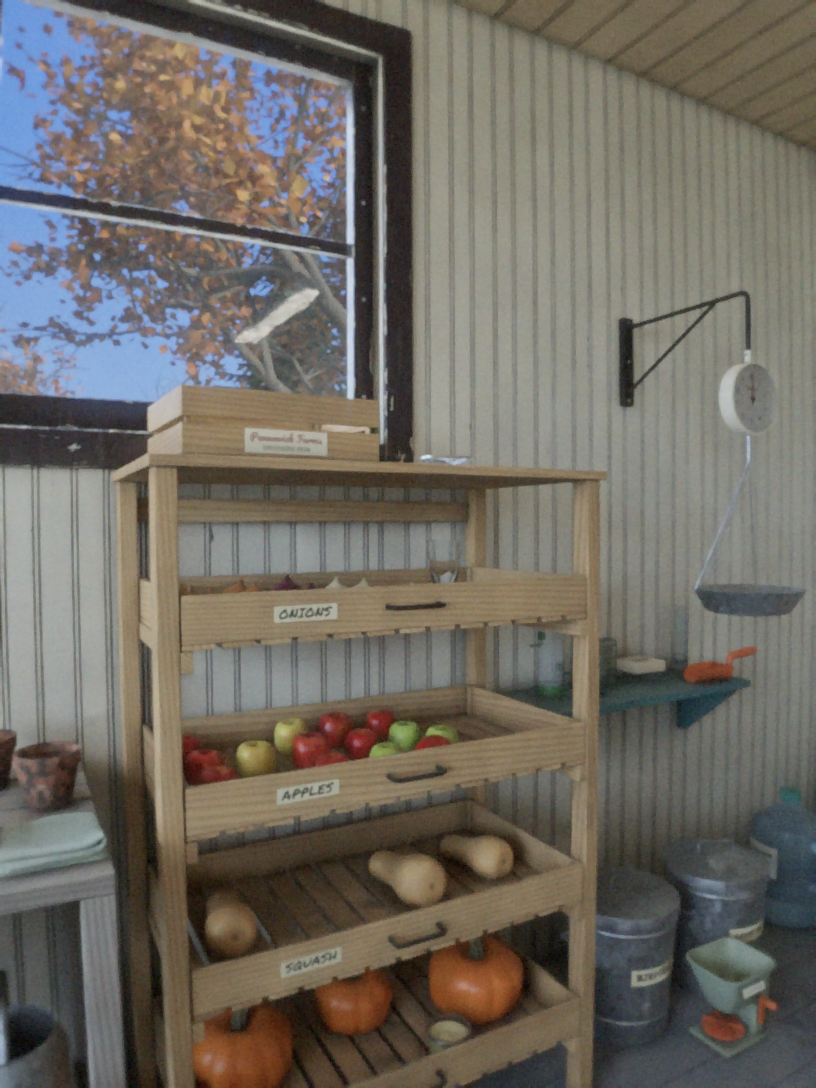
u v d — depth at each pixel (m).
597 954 1.726
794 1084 1.562
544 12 1.915
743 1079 1.586
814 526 2.657
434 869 1.486
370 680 1.813
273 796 1.201
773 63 2.113
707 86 2.244
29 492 1.446
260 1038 1.345
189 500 1.561
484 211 1.943
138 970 1.497
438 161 1.873
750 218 2.459
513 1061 1.450
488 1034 1.421
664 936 1.715
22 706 1.447
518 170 1.994
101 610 1.515
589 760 1.522
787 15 1.896
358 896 1.544
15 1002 1.443
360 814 1.807
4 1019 1.124
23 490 1.441
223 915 1.305
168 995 1.123
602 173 2.138
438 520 1.853
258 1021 1.387
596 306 2.134
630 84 2.187
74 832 1.071
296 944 1.227
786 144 2.553
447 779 1.359
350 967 1.273
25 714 1.449
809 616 2.652
